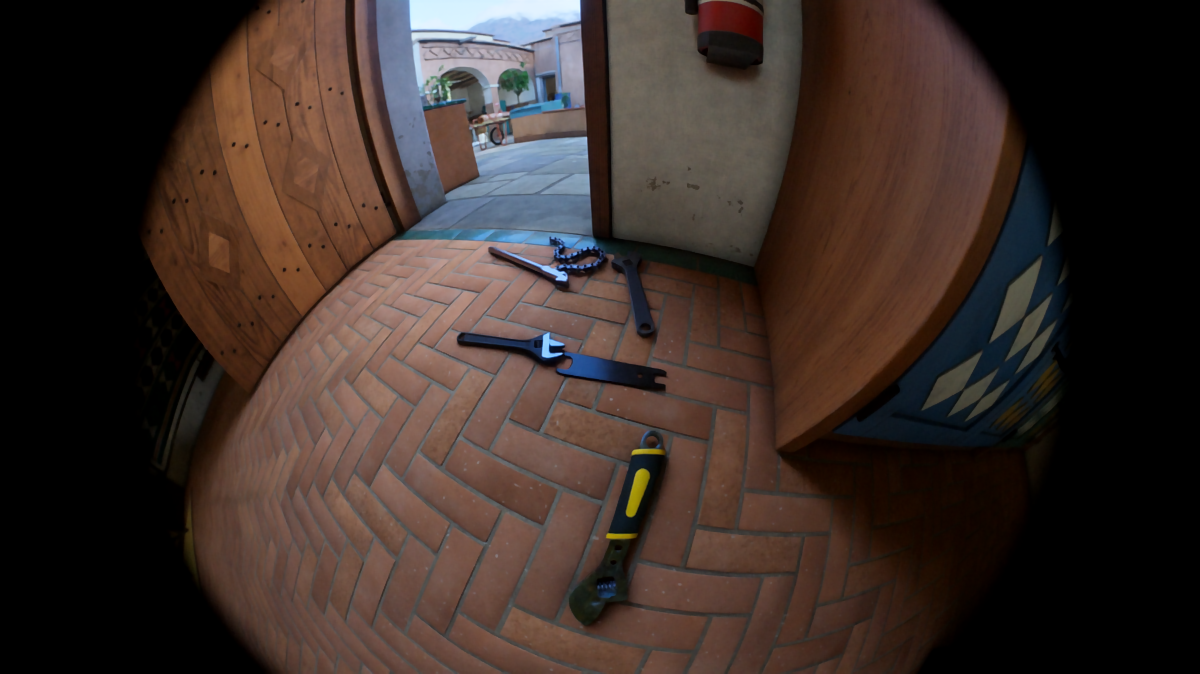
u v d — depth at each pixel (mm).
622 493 241
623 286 500
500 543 211
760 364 361
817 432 204
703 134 373
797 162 288
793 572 150
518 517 235
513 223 756
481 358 391
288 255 390
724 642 108
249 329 263
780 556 170
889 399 117
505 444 296
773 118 285
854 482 202
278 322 401
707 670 81
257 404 259
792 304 315
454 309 478
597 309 457
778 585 144
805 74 168
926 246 64
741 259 547
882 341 120
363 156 537
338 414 302
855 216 157
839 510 184
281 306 406
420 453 279
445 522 218
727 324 423
